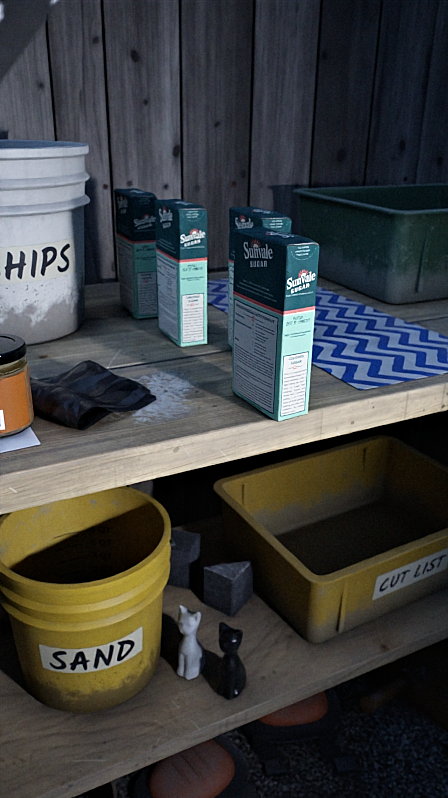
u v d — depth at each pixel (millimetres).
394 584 1079
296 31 1216
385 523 1352
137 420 648
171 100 1162
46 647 868
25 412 612
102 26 1077
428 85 1390
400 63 1339
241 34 1174
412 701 1298
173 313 845
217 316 982
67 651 864
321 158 1339
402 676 1302
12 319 822
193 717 920
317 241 1197
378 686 1346
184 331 840
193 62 1155
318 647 1044
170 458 616
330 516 1373
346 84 1303
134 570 840
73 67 1071
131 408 665
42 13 214
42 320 843
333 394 715
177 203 816
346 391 723
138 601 873
